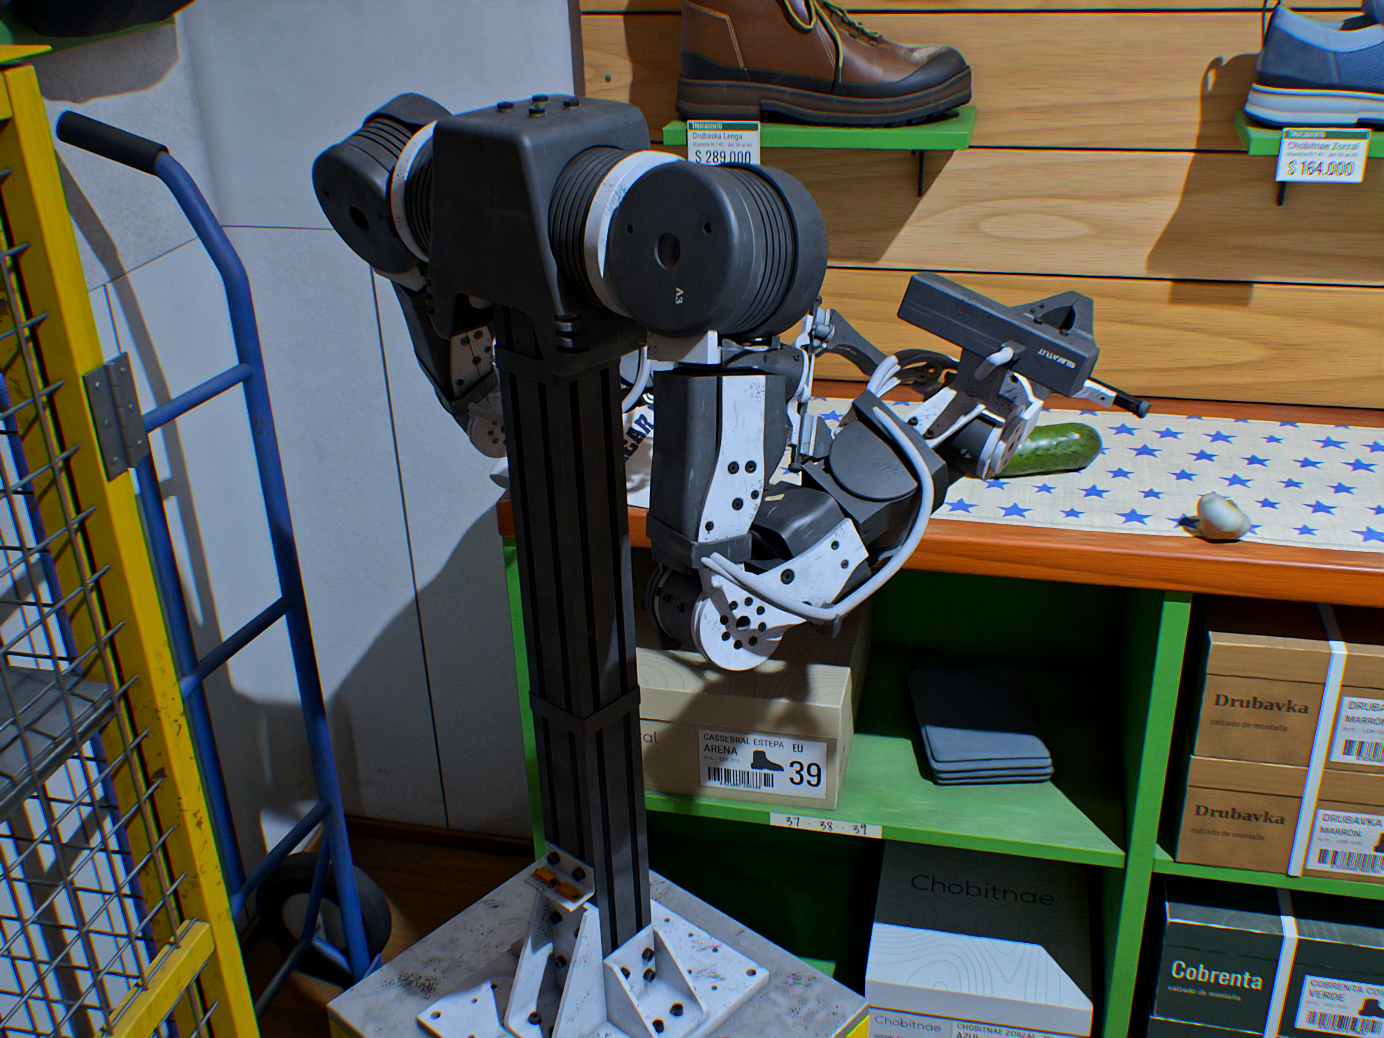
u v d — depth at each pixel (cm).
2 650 81.6
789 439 130.1
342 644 204.4
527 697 151.4
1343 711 130.5
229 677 188.5
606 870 115.8
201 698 147.7
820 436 130.0
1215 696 132.7
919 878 174.1
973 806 150.8
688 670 151.3
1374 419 151.4
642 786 114.8
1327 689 129.7
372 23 162.1
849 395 162.5
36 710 92.8
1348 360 151.6
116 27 137.9
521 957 118.8
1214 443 146.8
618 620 107.6
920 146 138.8
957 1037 160.7
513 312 94.8
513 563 144.0
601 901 115.1
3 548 93.7
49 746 89.5
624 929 118.7
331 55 164.9
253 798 197.1
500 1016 121.5
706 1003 122.0
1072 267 154.0
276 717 201.7
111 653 94.5
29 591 148.4
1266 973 145.9
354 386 184.4
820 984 124.9
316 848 214.4
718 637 84.0
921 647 179.8
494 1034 119.7
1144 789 138.7
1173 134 145.5
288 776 206.5
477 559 192.2
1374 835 135.7
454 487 187.9
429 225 94.8
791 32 139.5
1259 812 137.3
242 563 189.5
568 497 98.5
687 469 82.7
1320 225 146.2
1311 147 130.4
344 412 186.6
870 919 186.3
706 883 193.6
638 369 120.6
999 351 85.8
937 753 153.4
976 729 157.4
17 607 146.7
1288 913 145.8
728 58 141.7
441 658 201.4
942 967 160.6
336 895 184.6
